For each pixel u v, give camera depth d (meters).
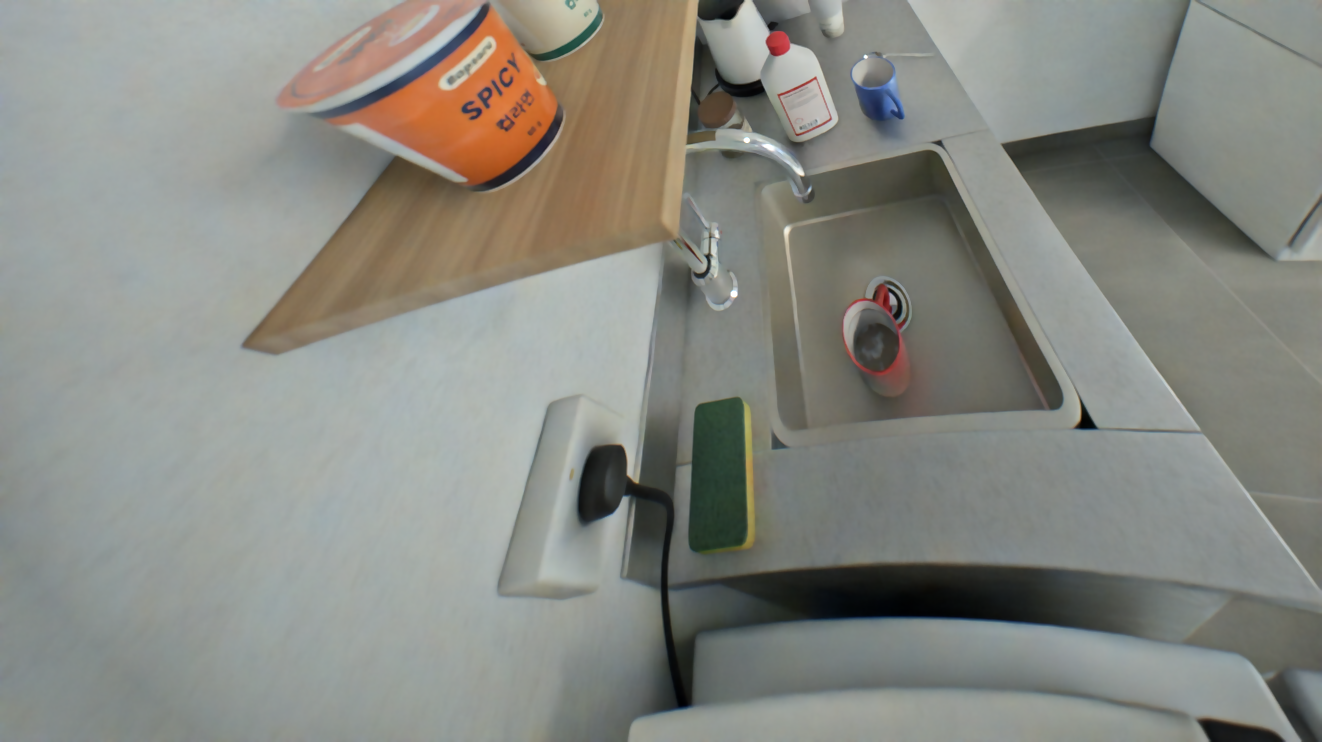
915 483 0.477
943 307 0.684
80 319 0.220
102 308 0.224
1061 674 0.413
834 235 0.813
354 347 0.292
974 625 0.435
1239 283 1.143
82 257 0.223
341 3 0.337
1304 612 0.884
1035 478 0.458
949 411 0.608
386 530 0.293
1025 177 1.434
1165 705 0.398
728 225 0.745
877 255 0.765
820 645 0.453
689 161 0.841
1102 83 1.299
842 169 0.754
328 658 0.268
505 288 0.395
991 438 0.482
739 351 0.606
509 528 0.359
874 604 0.718
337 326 0.248
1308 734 0.396
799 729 0.281
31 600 0.207
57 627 0.211
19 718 0.205
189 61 0.262
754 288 0.656
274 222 0.273
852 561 0.460
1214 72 1.088
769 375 0.576
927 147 0.727
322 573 0.268
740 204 0.766
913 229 0.776
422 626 0.304
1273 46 0.947
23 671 0.206
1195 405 1.034
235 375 0.250
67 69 0.232
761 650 0.463
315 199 0.291
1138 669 0.407
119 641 0.220
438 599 0.313
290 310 0.255
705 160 0.866
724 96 0.813
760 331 0.614
